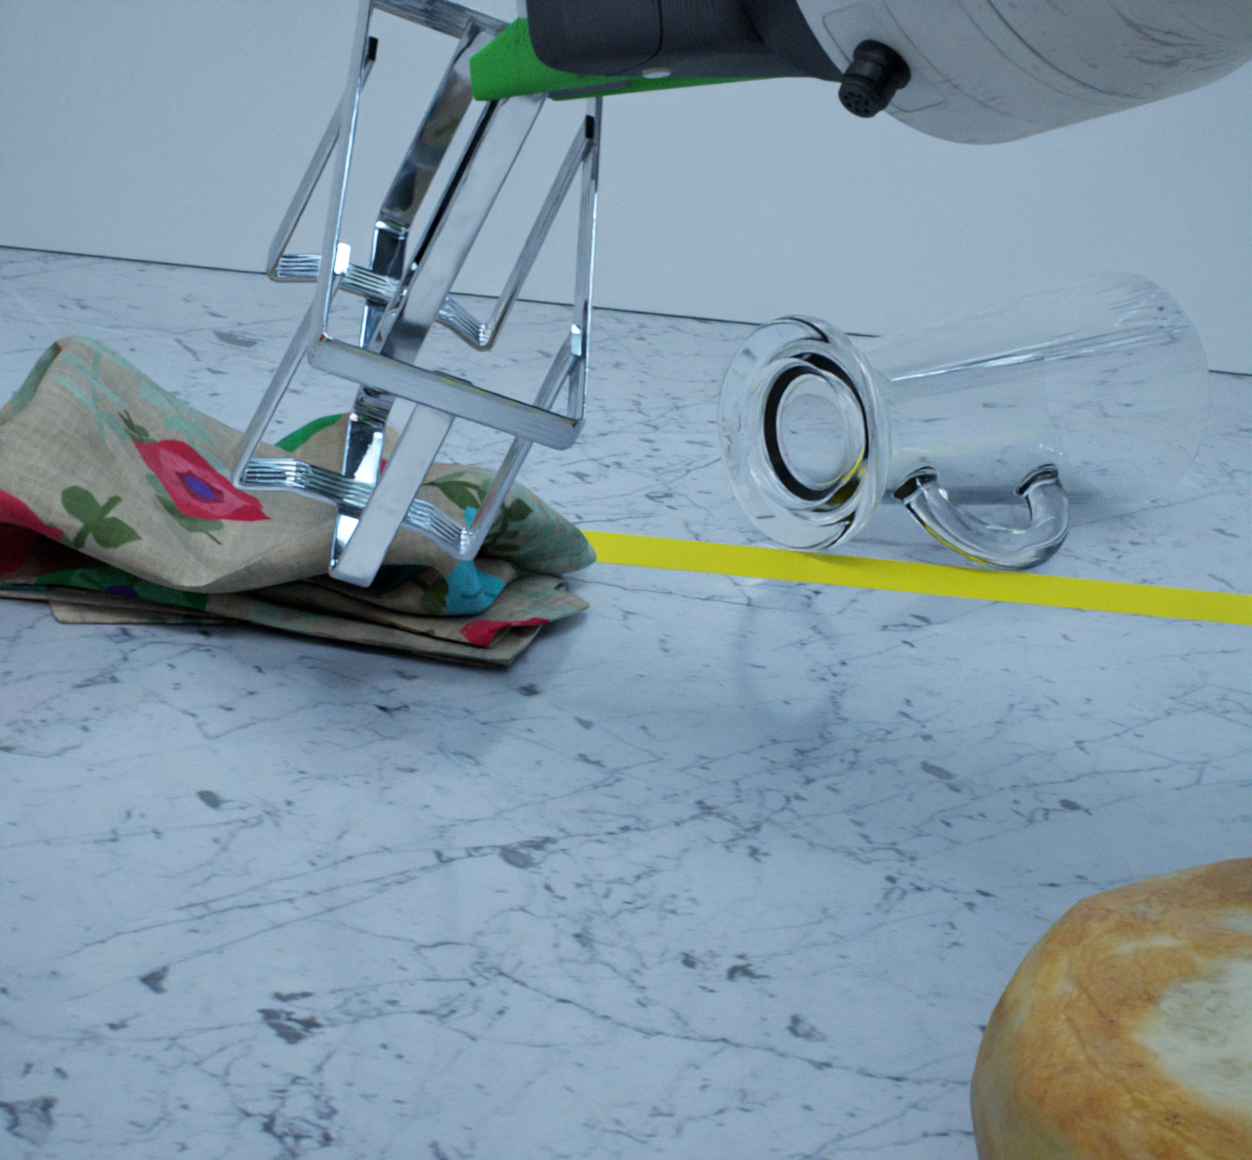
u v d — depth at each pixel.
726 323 1.257
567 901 0.680
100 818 0.695
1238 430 1.177
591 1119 0.583
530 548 0.872
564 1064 0.604
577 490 0.996
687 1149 0.576
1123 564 0.984
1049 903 0.709
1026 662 0.877
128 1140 0.556
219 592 0.815
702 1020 0.630
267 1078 0.584
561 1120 0.581
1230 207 1.253
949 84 0.587
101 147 1.233
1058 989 0.569
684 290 1.256
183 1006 0.609
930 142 1.243
